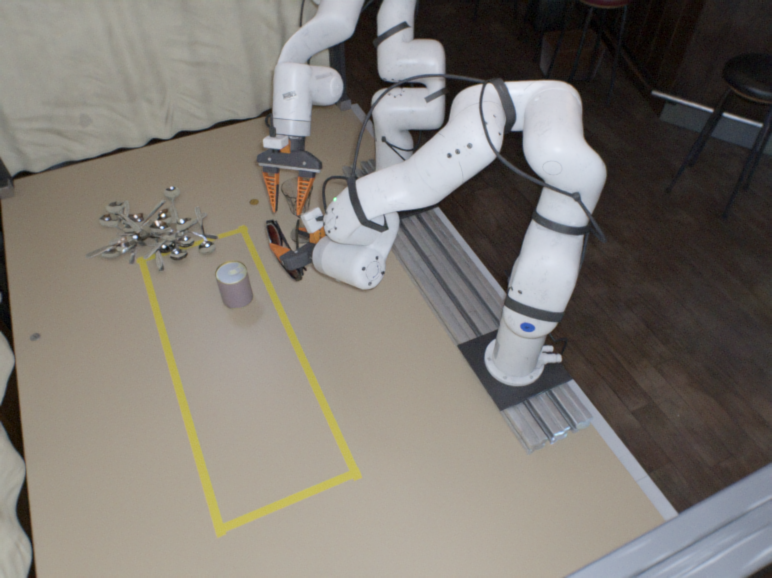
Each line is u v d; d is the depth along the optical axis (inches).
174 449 48.56
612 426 81.38
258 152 73.48
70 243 63.45
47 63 63.68
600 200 110.77
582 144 32.96
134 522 44.80
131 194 68.47
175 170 71.24
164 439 49.12
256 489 46.47
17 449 59.16
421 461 47.98
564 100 34.81
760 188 113.14
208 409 50.90
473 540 44.05
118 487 46.52
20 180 70.03
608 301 95.38
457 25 153.63
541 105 34.92
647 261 100.96
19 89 64.37
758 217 108.00
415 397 51.71
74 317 57.14
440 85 55.61
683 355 88.81
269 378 52.88
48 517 45.00
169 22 66.14
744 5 106.00
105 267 61.26
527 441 47.43
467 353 52.41
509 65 141.15
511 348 47.86
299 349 54.85
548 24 150.20
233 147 74.11
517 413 49.26
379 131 57.92
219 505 45.65
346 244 43.56
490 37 149.69
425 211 64.81
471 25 153.66
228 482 46.82
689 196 111.58
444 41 148.31
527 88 36.37
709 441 79.98
